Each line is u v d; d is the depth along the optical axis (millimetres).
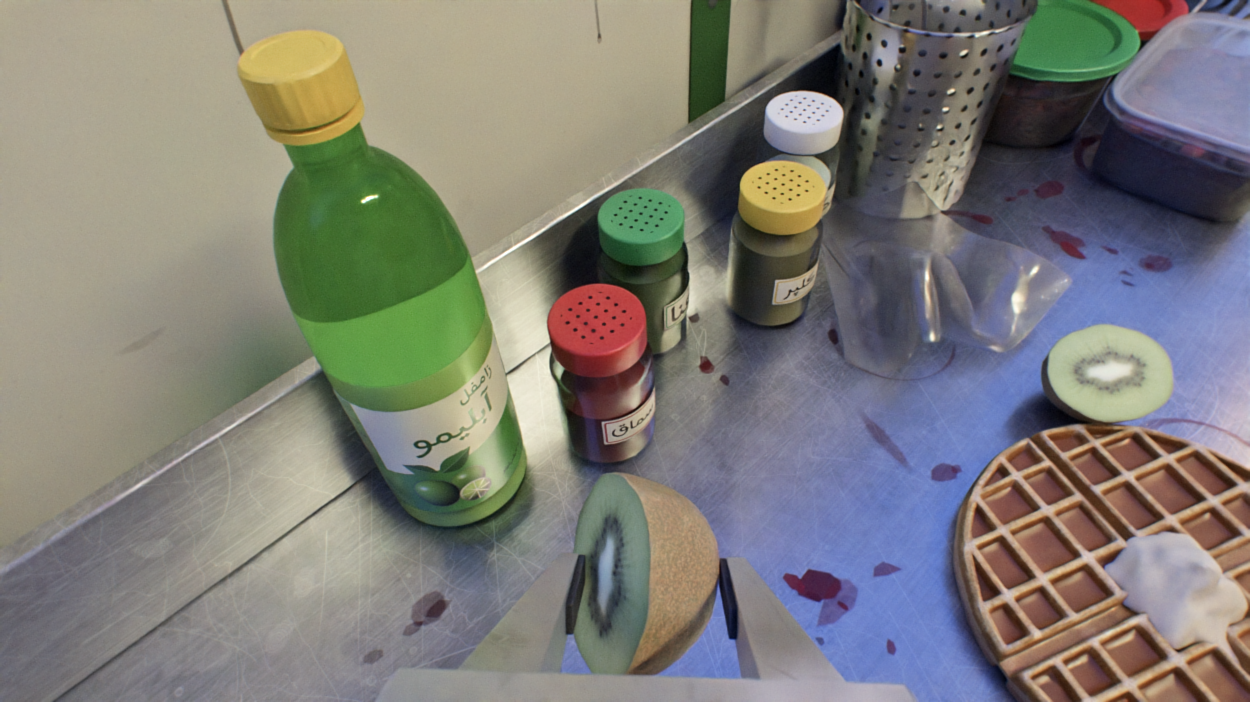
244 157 319
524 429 410
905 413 406
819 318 455
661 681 109
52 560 286
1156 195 508
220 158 312
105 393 330
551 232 397
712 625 334
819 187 393
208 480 320
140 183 294
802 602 339
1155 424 394
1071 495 354
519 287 402
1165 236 491
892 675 317
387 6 329
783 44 572
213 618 346
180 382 354
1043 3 572
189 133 298
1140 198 518
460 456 324
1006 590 322
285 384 328
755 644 161
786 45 576
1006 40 420
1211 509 345
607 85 456
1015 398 409
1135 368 373
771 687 108
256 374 383
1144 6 601
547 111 432
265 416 324
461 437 315
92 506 291
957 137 464
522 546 363
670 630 194
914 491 374
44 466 327
